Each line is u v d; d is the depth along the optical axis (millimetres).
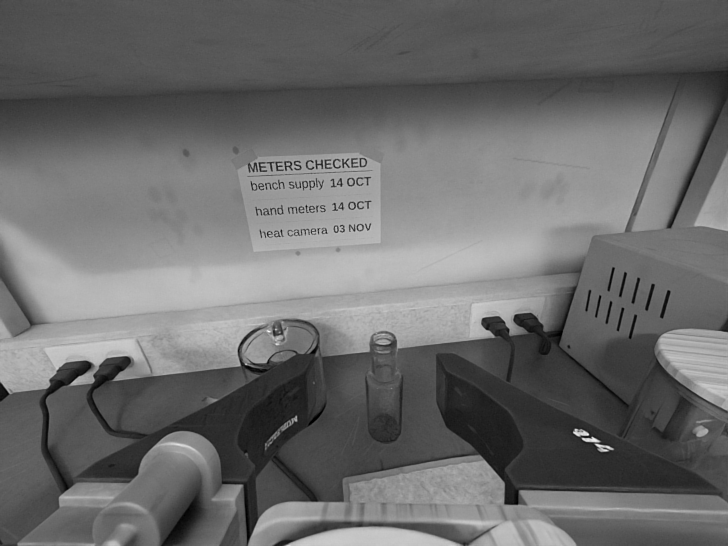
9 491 315
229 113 369
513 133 417
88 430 379
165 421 385
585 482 64
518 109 404
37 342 416
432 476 301
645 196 482
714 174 439
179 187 398
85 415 401
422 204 446
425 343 495
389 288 501
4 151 360
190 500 59
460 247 483
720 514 57
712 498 60
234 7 142
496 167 435
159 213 409
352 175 416
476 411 108
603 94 409
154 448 62
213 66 241
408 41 205
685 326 297
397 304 456
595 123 424
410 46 216
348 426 364
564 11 170
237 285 468
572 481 64
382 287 499
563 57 276
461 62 272
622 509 58
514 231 482
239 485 66
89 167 377
